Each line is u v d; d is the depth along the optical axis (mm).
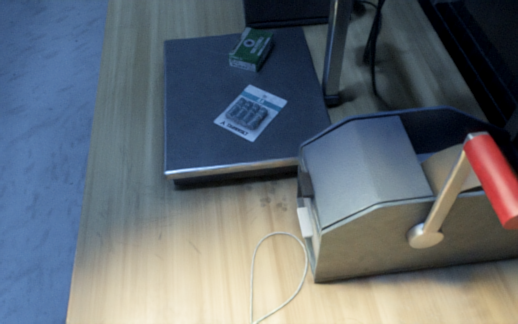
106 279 720
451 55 1495
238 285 706
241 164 779
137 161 862
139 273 724
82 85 2333
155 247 751
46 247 1774
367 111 920
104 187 828
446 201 527
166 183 829
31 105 2257
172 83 908
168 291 704
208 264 729
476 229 623
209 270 722
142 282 714
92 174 847
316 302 685
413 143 700
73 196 1916
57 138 2118
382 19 1104
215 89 894
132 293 704
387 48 1037
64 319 1600
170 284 711
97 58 2460
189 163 784
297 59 940
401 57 1016
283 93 880
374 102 935
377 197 561
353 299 686
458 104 923
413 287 694
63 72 2400
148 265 732
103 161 865
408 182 572
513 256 707
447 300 680
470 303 676
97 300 699
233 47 926
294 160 784
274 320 671
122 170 850
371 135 621
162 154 871
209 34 1092
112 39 1093
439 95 940
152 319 678
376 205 553
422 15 1107
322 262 647
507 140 722
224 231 764
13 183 1968
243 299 692
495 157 422
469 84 1406
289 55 948
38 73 2401
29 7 2774
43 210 1879
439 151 723
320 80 980
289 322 668
